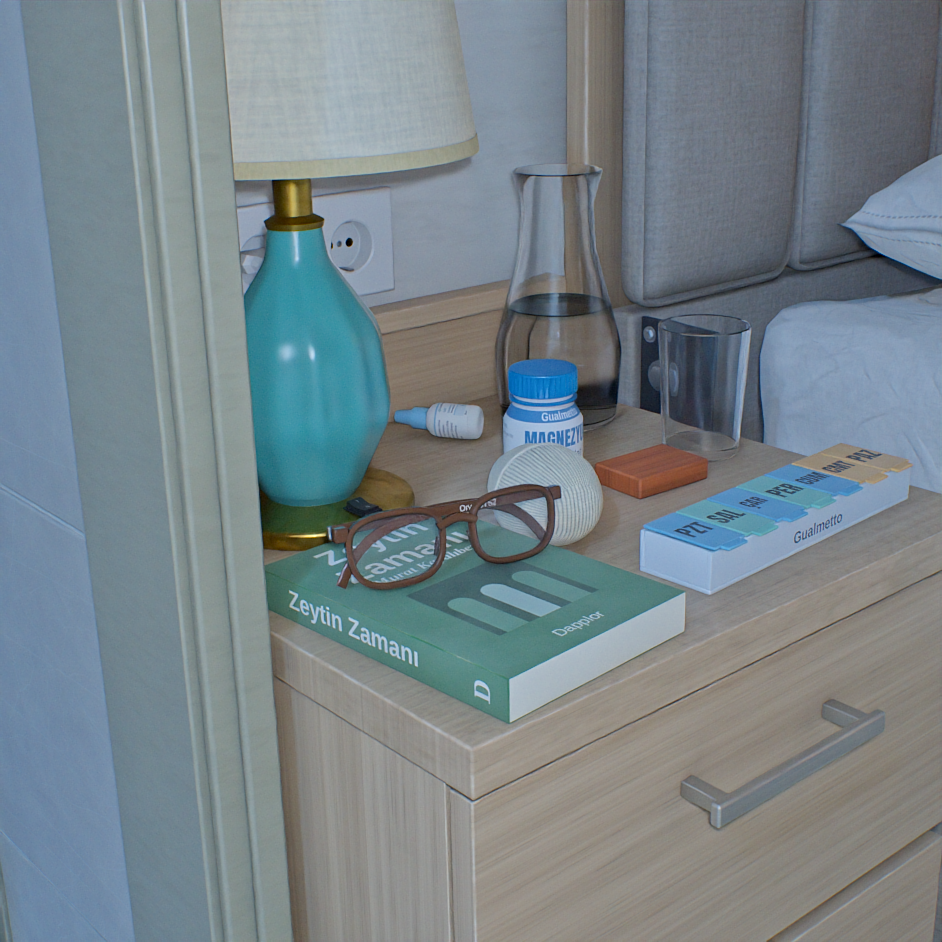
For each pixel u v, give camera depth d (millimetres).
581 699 692
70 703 878
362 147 762
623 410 1141
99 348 720
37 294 769
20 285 784
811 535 863
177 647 733
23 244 768
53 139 704
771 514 840
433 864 705
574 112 1161
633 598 743
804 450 1135
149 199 655
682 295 1224
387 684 710
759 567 831
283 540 874
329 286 868
